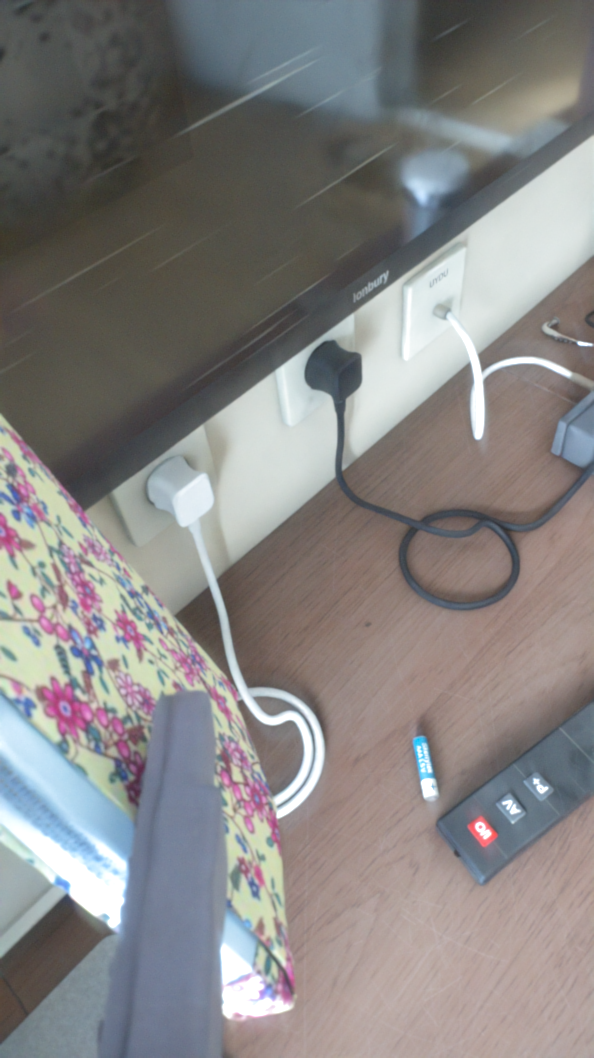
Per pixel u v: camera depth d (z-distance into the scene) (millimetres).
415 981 453
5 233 251
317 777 530
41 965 477
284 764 544
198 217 307
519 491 681
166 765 135
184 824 124
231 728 211
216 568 645
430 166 405
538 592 613
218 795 129
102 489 350
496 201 476
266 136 311
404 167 389
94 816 137
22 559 157
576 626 591
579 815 503
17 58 225
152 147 275
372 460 722
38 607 152
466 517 668
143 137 270
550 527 653
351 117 342
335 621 614
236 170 309
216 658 603
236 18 273
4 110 230
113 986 102
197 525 538
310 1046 437
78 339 295
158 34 254
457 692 566
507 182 473
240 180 313
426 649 591
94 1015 455
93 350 303
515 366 786
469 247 677
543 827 482
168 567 593
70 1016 456
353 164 359
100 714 151
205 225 312
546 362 752
